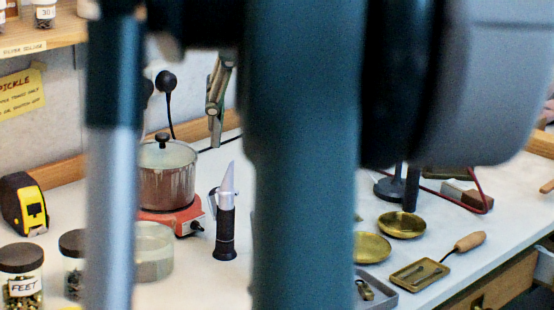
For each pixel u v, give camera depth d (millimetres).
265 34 269
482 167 322
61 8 1423
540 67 276
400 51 270
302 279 281
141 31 234
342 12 268
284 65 274
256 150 296
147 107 1701
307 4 267
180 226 1404
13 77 1460
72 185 1584
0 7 1248
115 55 230
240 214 1511
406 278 1334
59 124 1563
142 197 1413
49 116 1542
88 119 233
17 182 1399
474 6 269
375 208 1556
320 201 281
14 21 1341
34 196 1398
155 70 1628
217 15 307
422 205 1575
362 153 302
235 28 310
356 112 282
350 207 282
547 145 1789
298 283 281
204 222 1440
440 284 1333
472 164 316
